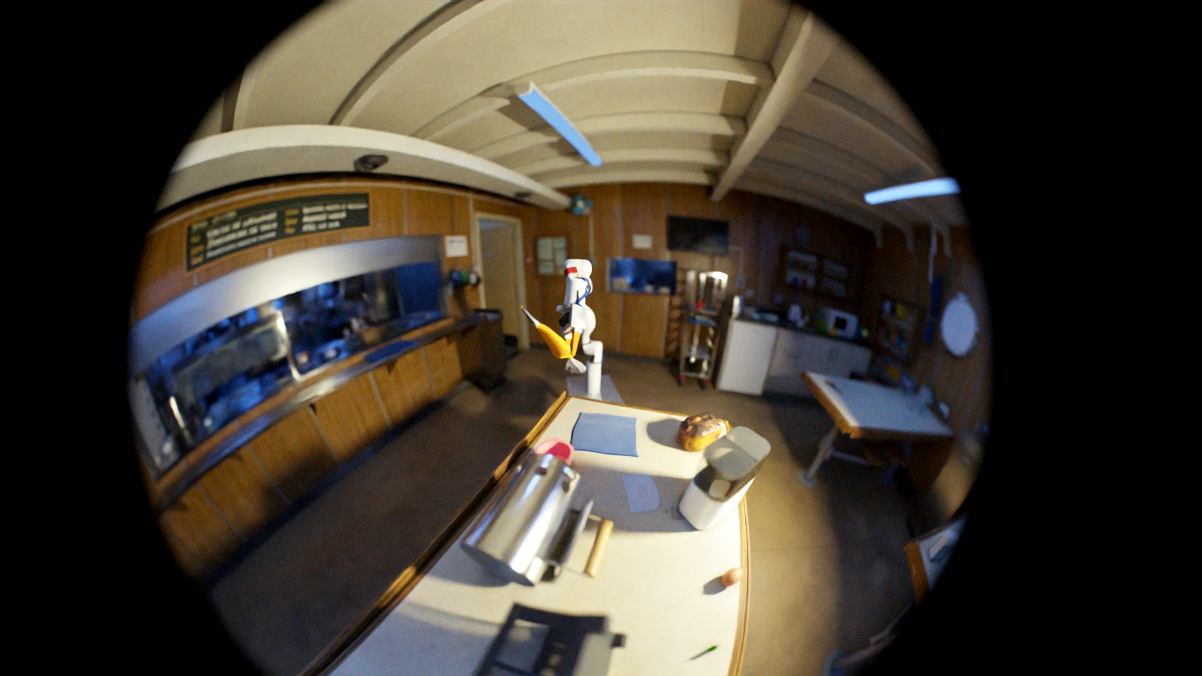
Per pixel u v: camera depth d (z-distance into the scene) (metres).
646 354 3.295
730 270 2.412
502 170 1.553
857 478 0.904
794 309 1.967
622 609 0.336
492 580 0.408
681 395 2.498
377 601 0.267
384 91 0.472
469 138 1.274
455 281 2.229
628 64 0.485
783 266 1.994
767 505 1.100
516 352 3.840
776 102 0.334
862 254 1.331
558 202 2.544
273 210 0.604
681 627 0.267
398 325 2.175
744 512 0.507
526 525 0.406
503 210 2.827
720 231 2.212
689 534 0.487
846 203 0.997
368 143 0.617
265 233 0.615
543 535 0.408
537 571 0.357
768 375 2.164
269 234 0.646
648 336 3.188
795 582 0.548
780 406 2.079
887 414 0.596
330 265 1.189
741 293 2.452
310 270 1.049
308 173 0.665
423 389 2.213
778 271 2.119
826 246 1.637
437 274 2.240
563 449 0.788
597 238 2.943
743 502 0.540
